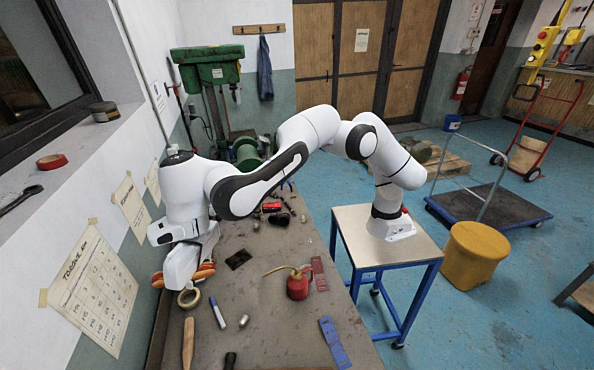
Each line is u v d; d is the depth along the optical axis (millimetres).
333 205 2707
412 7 3594
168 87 1495
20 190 504
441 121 4411
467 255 1663
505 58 4259
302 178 3209
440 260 1000
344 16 3431
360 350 733
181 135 1671
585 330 1541
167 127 1371
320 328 791
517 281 1842
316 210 2649
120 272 662
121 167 775
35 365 388
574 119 3644
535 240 2161
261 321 818
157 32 1543
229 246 1105
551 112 3894
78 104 896
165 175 471
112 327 587
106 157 700
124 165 797
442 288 1824
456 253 1734
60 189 507
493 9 3829
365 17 3505
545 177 2963
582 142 3624
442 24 3803
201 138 2534
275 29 2963
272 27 2944
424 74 4222
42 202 464
